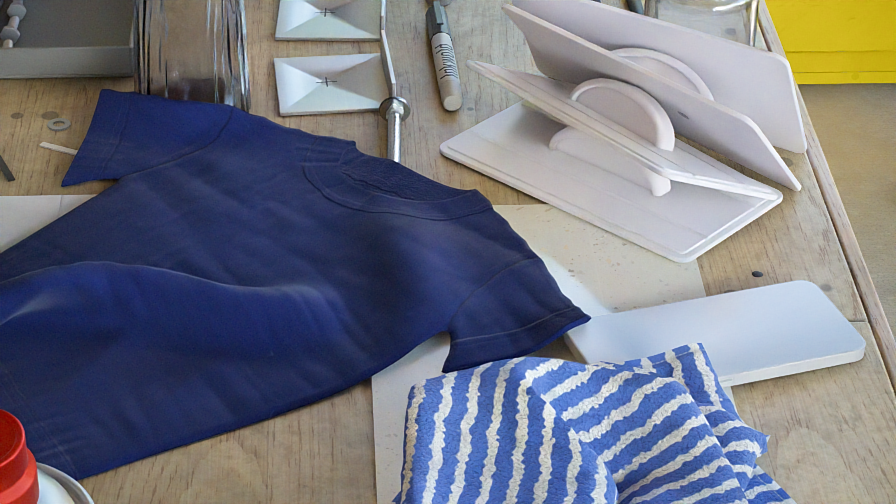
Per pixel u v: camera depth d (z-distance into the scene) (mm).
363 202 1440
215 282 1313
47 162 1489
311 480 1211
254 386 1275
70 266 1306
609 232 1420
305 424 1253
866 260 3040
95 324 1317
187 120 1503
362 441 1240
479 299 1345
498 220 1423
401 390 1277
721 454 1174
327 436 1244
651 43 1481
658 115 1438
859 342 1310
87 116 1541
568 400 1196
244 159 1487
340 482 1210
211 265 1379
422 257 1365
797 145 1502
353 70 1595
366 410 1264
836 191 1472
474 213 1429
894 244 3075
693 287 1369
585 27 1507
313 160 1487
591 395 1199
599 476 1136
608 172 1474
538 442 1152
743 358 1292
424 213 1427
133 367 1289
